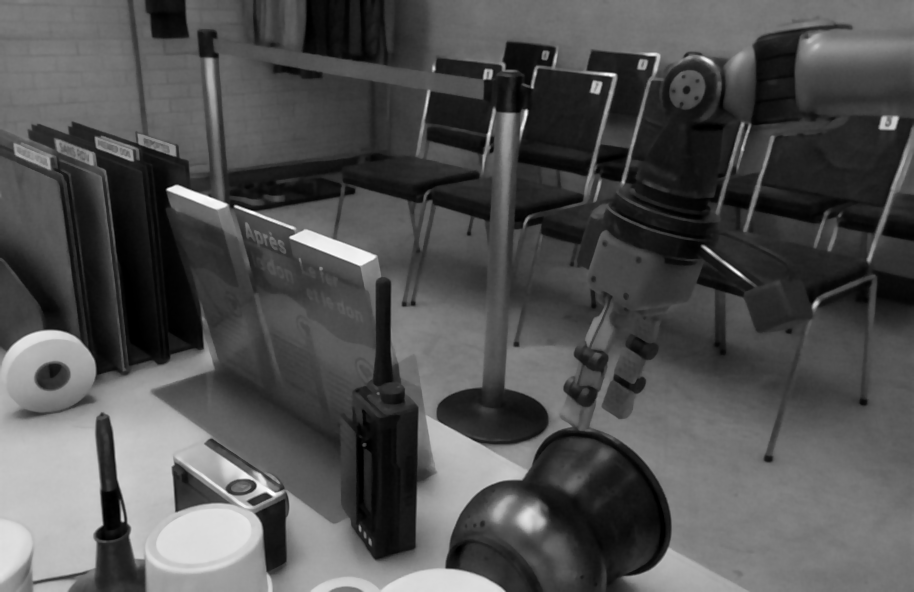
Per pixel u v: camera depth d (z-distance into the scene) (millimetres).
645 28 4028
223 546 557
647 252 515
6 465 815
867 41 415
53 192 897
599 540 595
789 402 2634
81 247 992
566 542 561
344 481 694
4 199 1005
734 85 478
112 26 4337
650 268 516
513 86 2130
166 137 4667
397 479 674
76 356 904
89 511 749
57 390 904
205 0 4620
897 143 2434
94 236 959
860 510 2118
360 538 719
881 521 2080
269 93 5018
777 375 2811
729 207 3918
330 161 5436
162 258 1065
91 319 1021
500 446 2327
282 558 679
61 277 937
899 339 3129
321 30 4445
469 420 2404
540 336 3051
